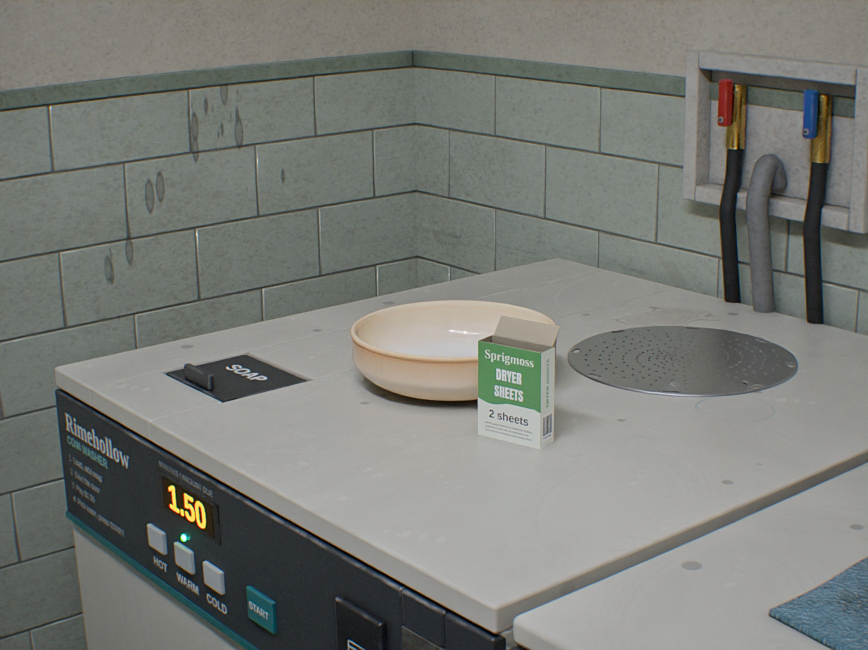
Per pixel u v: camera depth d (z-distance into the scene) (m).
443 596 0.948
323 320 1.570
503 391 1.187
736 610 0.892
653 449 1.173
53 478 1.812
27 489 1.791
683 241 1.706
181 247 1.865
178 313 1.884
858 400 1.283
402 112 2.055
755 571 0.946
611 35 1.737
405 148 2.073
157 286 1.854
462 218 2.030
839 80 1.452
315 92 1.949
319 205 1.996
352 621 1.030
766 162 1.533
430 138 2.052
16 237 1.707
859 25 1.451
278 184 1.943
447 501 1.074
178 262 1.867
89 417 1.360
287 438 1.210
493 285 1.711
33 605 1.830
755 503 1.071
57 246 1.746
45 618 1.846
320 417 1.261
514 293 1.673
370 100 2.012
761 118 1.573
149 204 1.819
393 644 1.005
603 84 1.755
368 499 1.079
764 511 1.043
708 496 1.074
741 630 0.865
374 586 1.010
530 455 1.165
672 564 0.960
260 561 1.139
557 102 1.831
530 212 1.914
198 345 1.482
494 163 1.952
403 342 1.417
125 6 1.737
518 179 1.920
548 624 0.880
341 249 2.038
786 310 1.601
